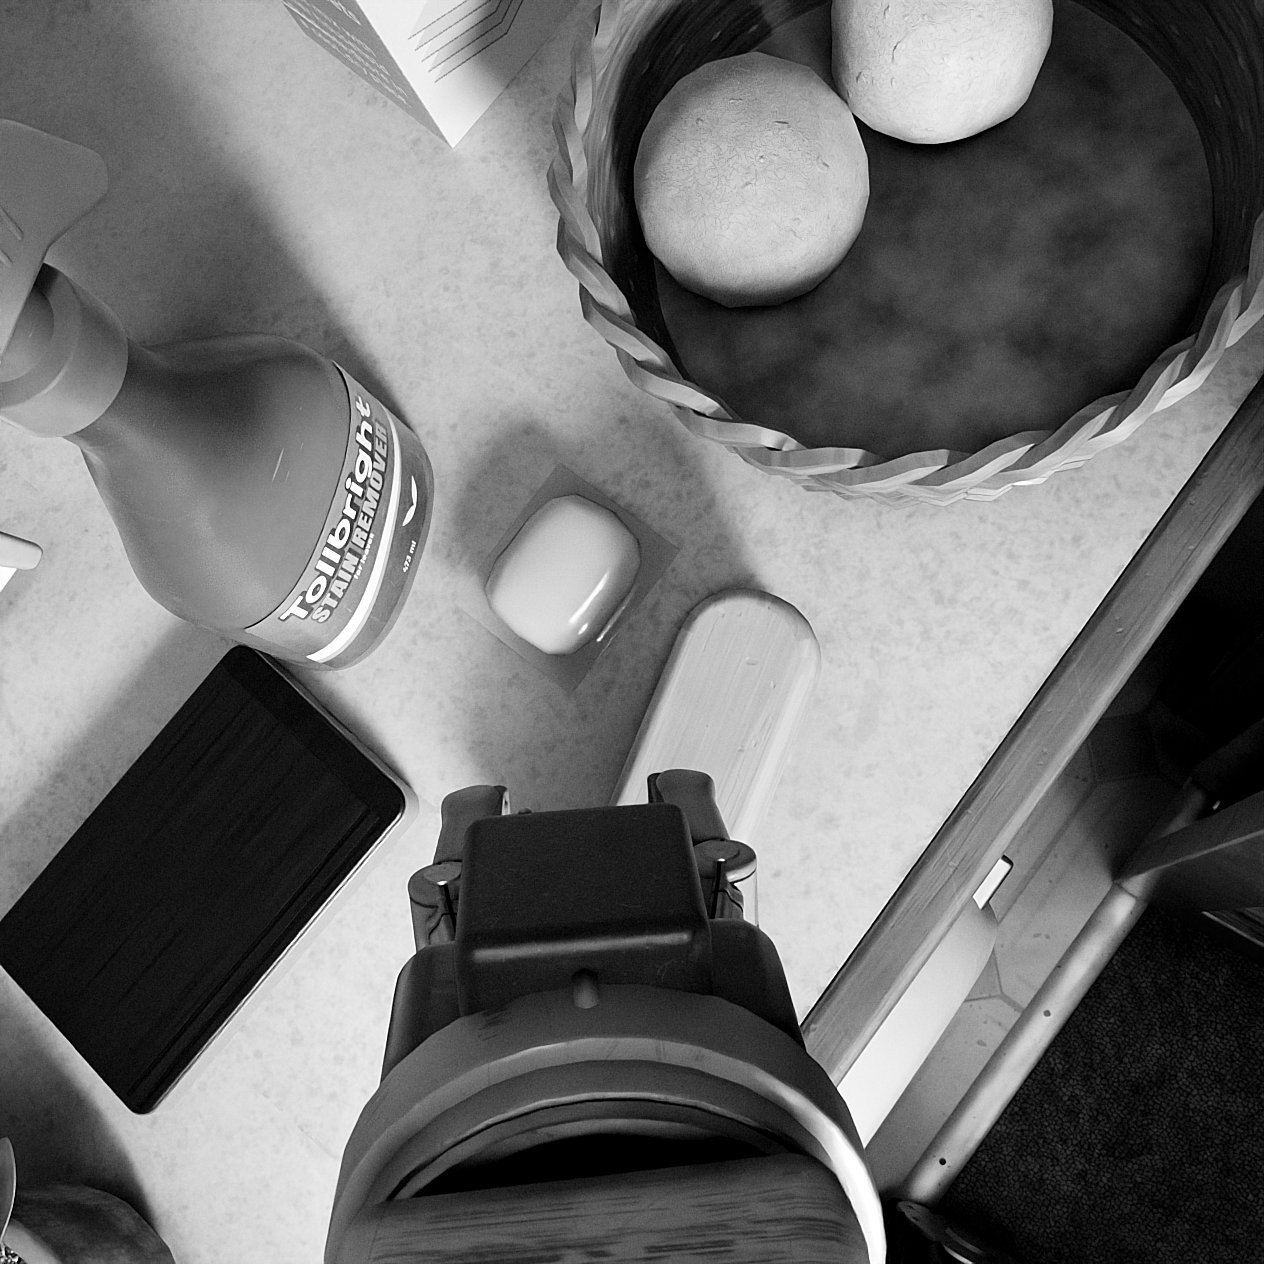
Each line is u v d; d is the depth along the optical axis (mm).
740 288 430
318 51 521
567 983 184
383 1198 173
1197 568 425
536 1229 155
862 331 454
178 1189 454
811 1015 424
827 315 457
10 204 283
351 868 447
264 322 505
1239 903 892
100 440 335
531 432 476
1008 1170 1237
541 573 444
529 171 494
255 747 461
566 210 412
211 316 510
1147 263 439
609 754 451
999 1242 1228
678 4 447
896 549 444
